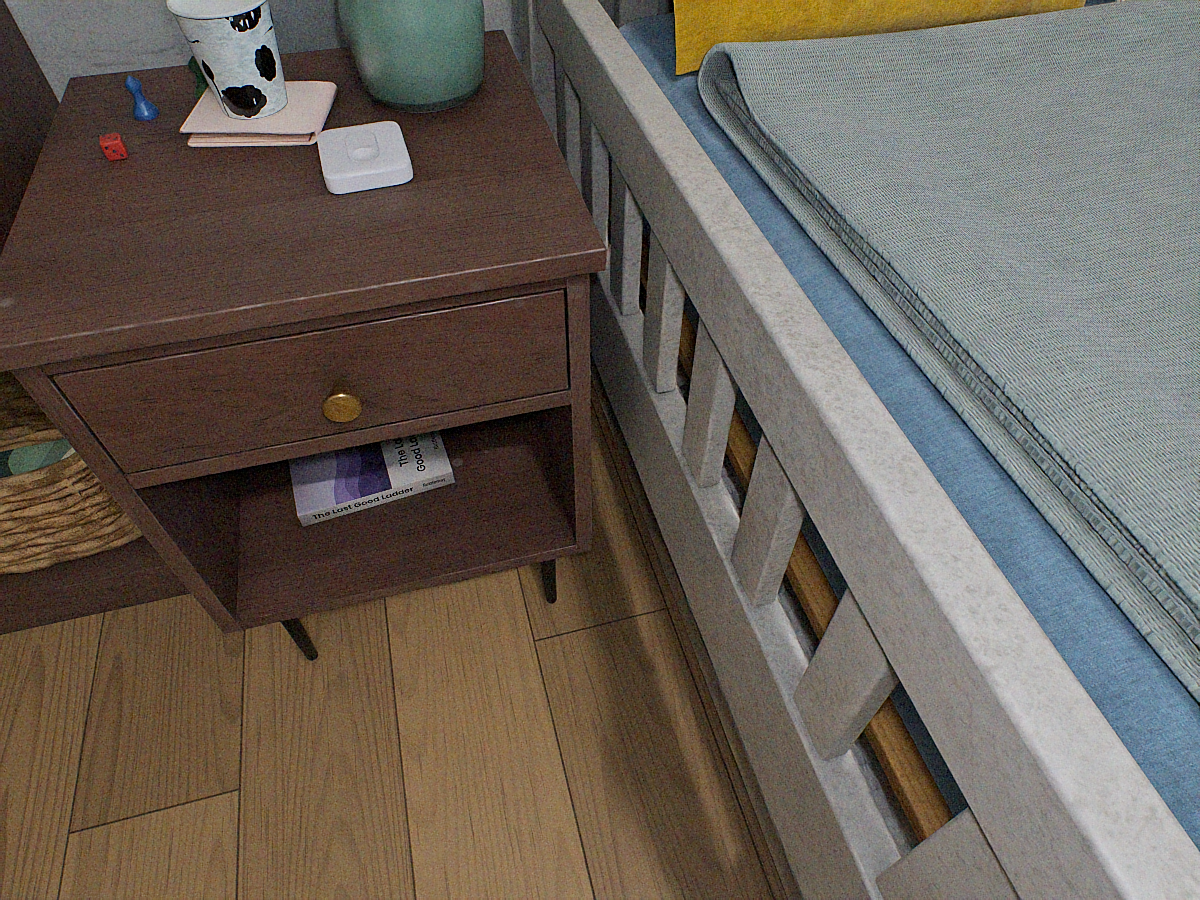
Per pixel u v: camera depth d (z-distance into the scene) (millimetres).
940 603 296
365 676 947
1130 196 537
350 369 581
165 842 827
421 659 962
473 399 638
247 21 582
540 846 823
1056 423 380
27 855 819
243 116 634
